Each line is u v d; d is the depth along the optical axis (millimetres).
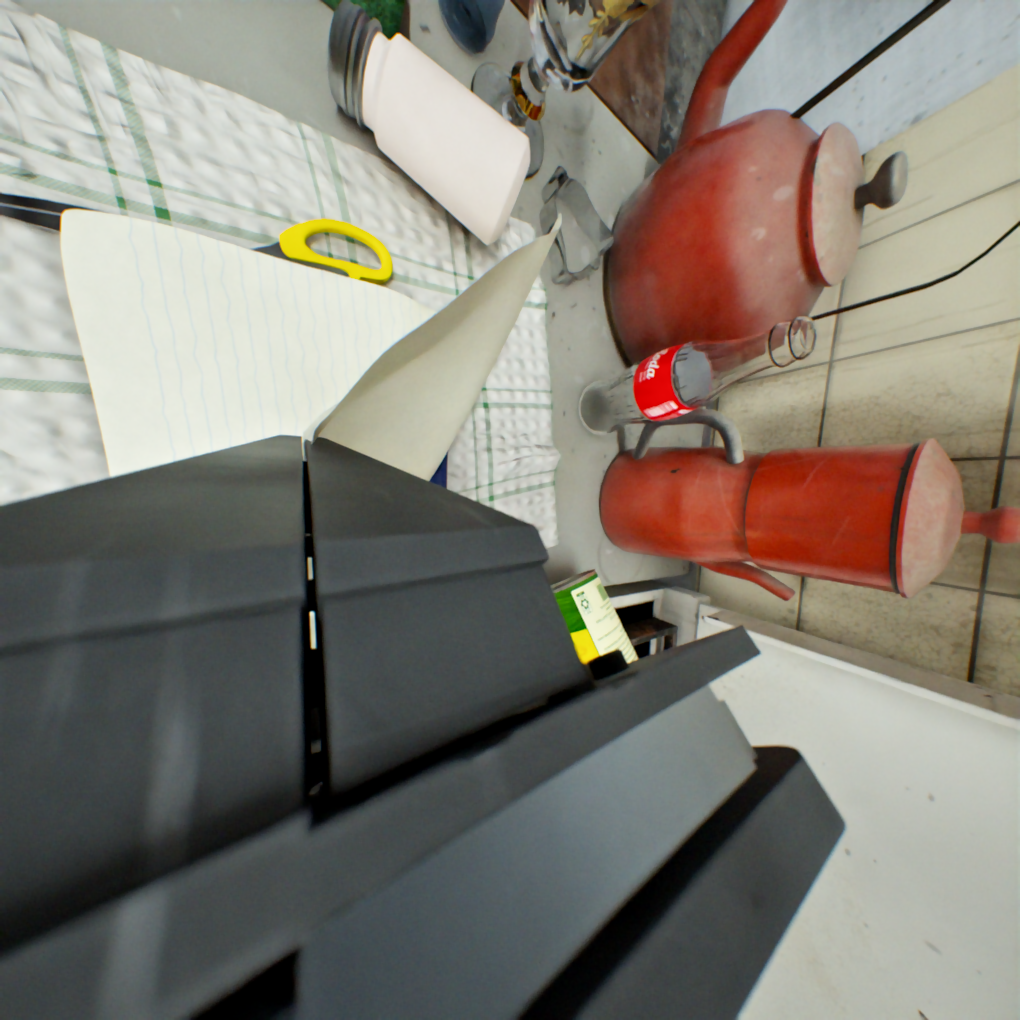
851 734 296
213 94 172
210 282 167
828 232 245
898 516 195
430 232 235
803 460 237
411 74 180
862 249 346
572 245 308
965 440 291
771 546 244
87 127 153
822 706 311
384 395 130
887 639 323
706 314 280
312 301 190
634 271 295
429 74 182
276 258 181
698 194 256
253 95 182
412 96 183
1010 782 238
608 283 330
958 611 292
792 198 244
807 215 240
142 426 159
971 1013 251
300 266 186
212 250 167
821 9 389
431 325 86
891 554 196
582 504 344
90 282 148
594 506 354
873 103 350
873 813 287
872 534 200
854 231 259
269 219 188
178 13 166
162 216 166
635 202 298
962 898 254
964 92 306
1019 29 285
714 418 258
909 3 335
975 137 296
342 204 206
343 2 172
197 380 165
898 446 211
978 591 284
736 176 244
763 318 277
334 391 196
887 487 197
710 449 298
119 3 156
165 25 164
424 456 180
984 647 282
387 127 191
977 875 248
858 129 358
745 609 417
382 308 208
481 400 267
